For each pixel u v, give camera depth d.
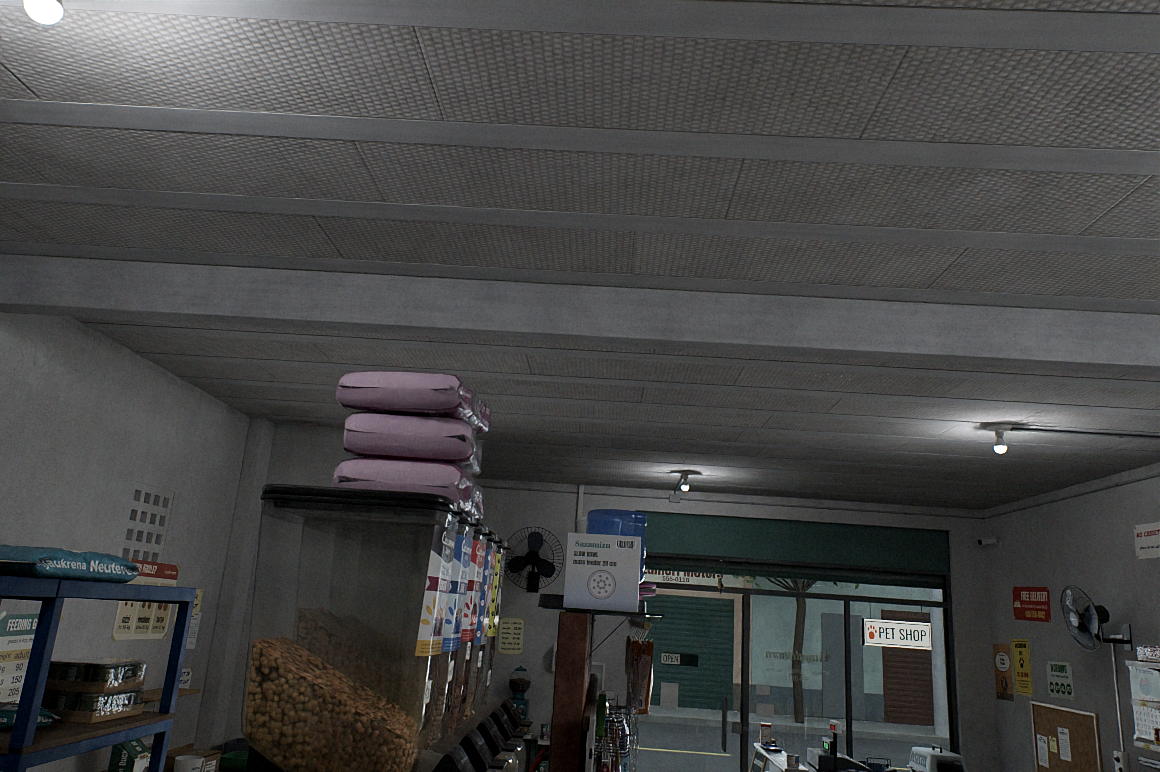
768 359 3.844
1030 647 6.833
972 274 2.812
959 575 7.652
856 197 2.364
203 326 3.918
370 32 1.815
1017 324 3.041
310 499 1.598
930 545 7.768
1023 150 2.085
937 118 1.983
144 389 4.542
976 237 2.546
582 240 2.748
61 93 2.127
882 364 3.807
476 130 2.151
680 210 2.504
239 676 5.617
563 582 7.712
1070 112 1.932
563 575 7.728
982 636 7.516
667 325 3.070
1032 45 1.721
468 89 1.989
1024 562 6.998
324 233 2.829
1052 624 6.521
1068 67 1.784
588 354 3.938
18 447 3.617
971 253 2.660
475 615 2.100
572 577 3.520
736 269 2.893
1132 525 5.603
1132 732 5.503
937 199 2.347
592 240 2.743
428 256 2.957
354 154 2.314
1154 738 4.944
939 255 2.688
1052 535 6.586
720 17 1.695
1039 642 6.698
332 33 1.827
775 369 3.986
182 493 5.007
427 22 1.767
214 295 3.139
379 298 3.122
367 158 2.330
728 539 7.821
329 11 1.755
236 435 5.674
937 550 7.755
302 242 2.913
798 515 7.818
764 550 7.788
